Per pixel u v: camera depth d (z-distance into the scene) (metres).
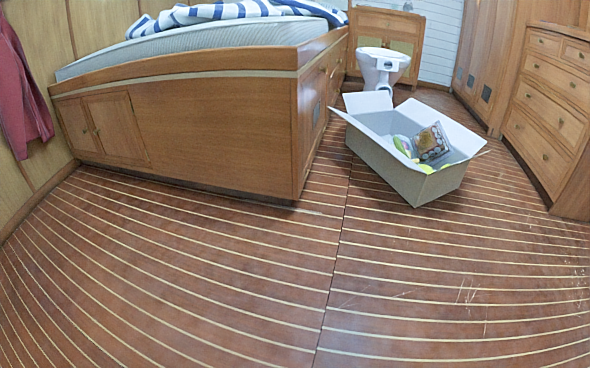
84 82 0.695
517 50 0.981
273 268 0.673
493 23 1.132
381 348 0.484
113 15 1.034
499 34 1.089
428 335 0.494
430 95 1.993
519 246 0.675
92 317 0.482
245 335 0.516
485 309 0.520
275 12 0.798
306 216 0.832
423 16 1.613
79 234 0.716
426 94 2.005
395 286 0.617
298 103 0.593
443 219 0.808
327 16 0.969
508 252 0.662
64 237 0.694
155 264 0.658
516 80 1.080
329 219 0.821
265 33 0.534
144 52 0.611
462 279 0.610
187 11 0.664
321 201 0.890
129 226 0.772
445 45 1.890
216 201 0.887
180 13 0.661
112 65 0.659
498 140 1.357
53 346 0.366
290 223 0.808
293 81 0.554
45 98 0.778
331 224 0.804
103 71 0.646
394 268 0.663
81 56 0.930
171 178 0.953
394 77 1.377
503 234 0.729
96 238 0.712
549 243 0.660
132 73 0.631
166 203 0.874
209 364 0.450
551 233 0.698
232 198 0.901
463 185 0.962
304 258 0.700
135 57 0.627
